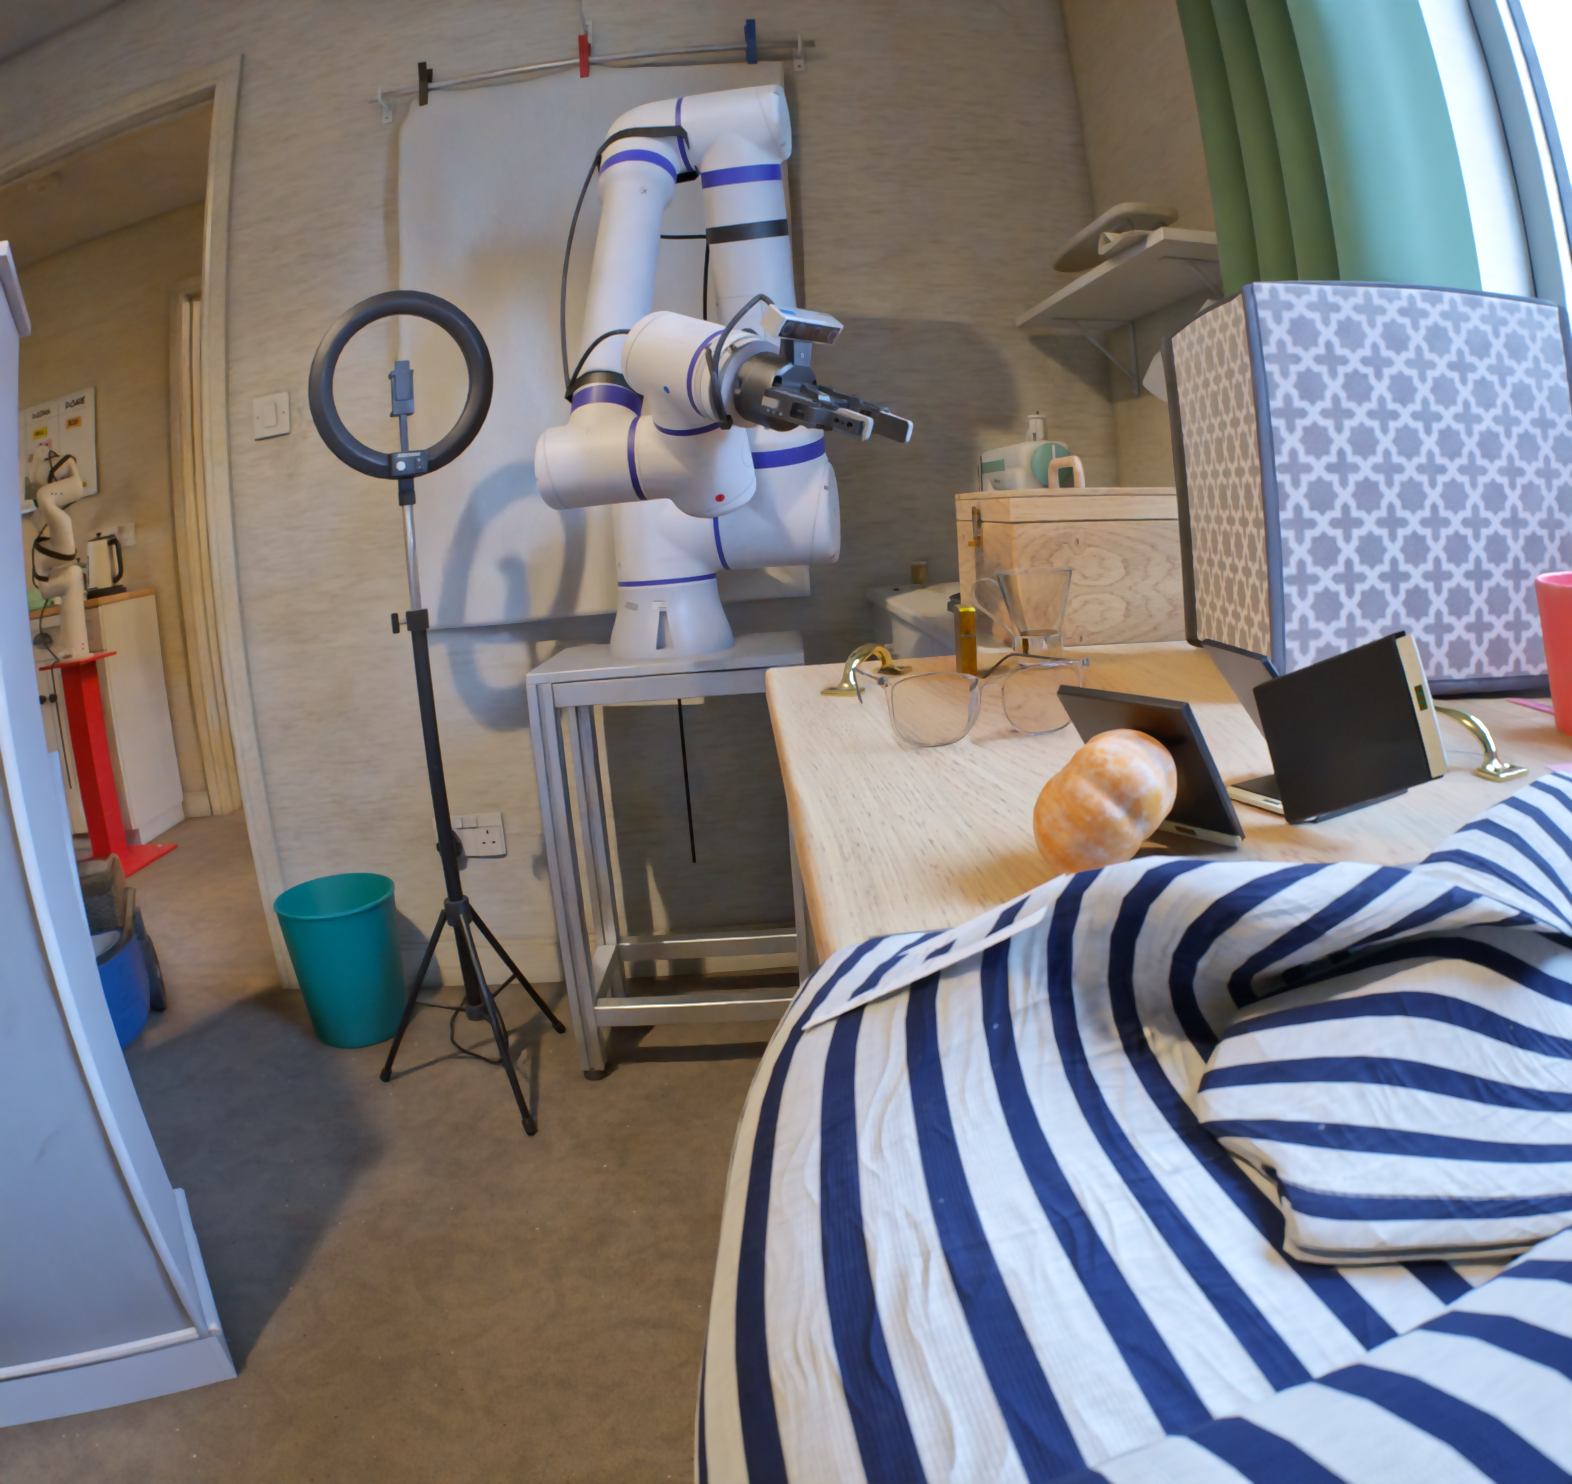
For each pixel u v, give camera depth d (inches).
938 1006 9.33
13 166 62.46
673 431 43.21
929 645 54.75
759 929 82.24
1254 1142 7.35
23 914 30.68
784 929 76.29
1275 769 16.41
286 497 72.97
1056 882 9.66
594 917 74.77
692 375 39.73
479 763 78.44
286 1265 45.46
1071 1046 9.04
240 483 72.39
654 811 80.06
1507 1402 3.22
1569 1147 6.17
